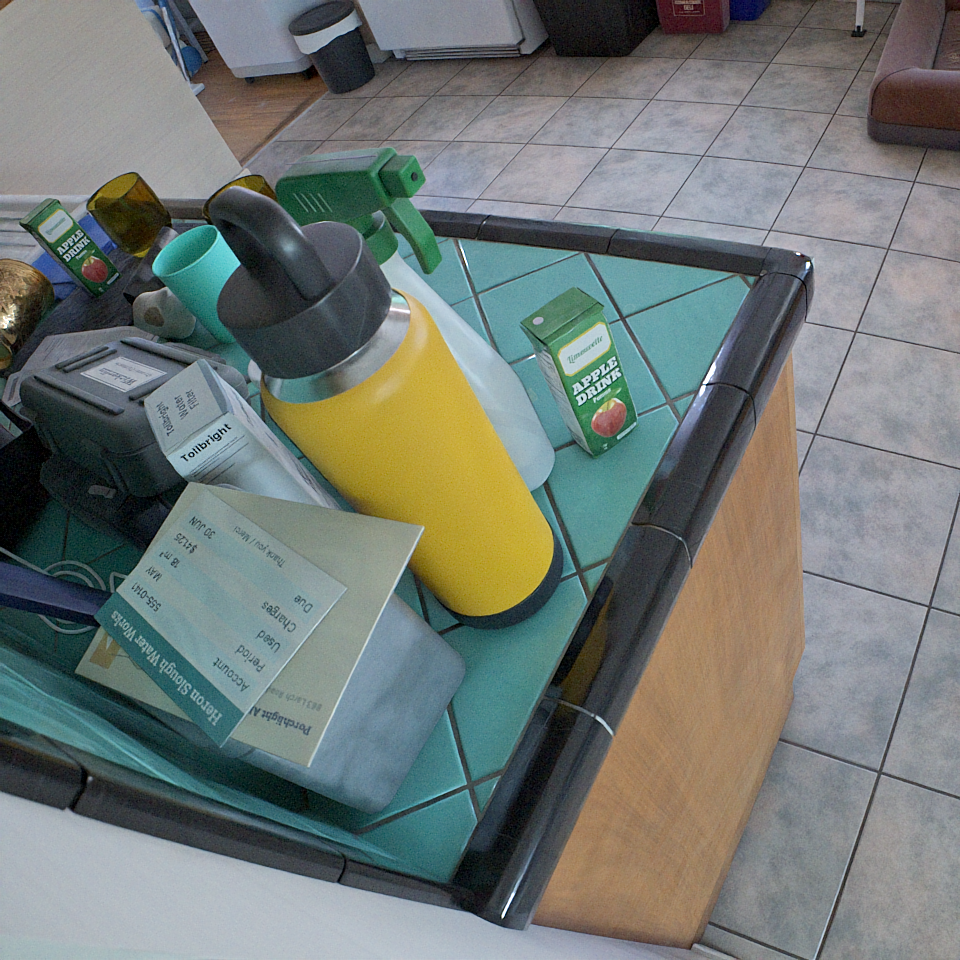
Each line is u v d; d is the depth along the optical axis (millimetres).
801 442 1681
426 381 329
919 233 1987
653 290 642
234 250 287
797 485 903
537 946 390
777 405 719
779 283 616
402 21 2821
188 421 391
